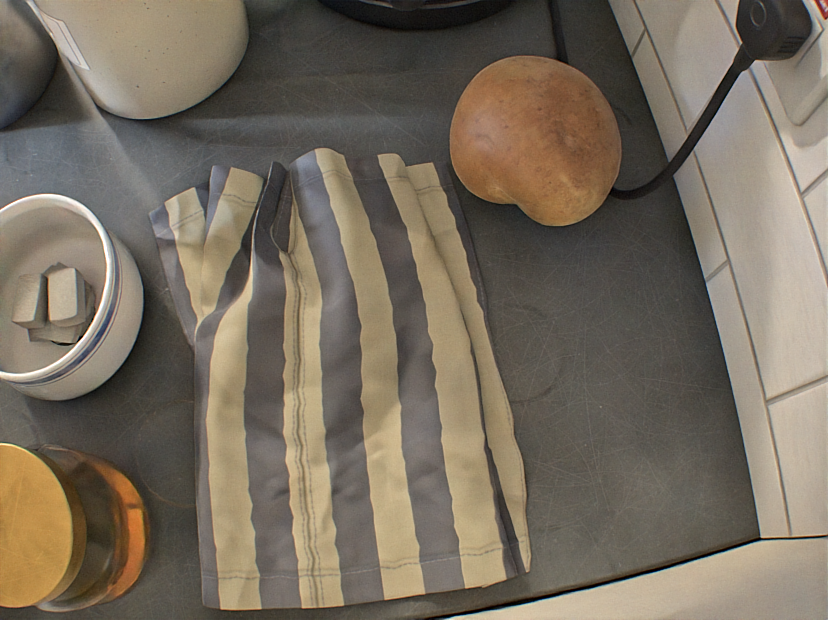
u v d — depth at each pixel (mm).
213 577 313
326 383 335
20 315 320
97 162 388
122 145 392
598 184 339
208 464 322
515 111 328
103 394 348
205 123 398
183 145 393
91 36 314
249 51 415
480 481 330
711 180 356
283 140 396
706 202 366
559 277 379
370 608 324
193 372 355
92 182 384
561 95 333
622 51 429
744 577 251
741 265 339
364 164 380
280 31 420
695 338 373
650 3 381
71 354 292
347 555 326
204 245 361
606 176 341
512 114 328
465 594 329
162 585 321
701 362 369
